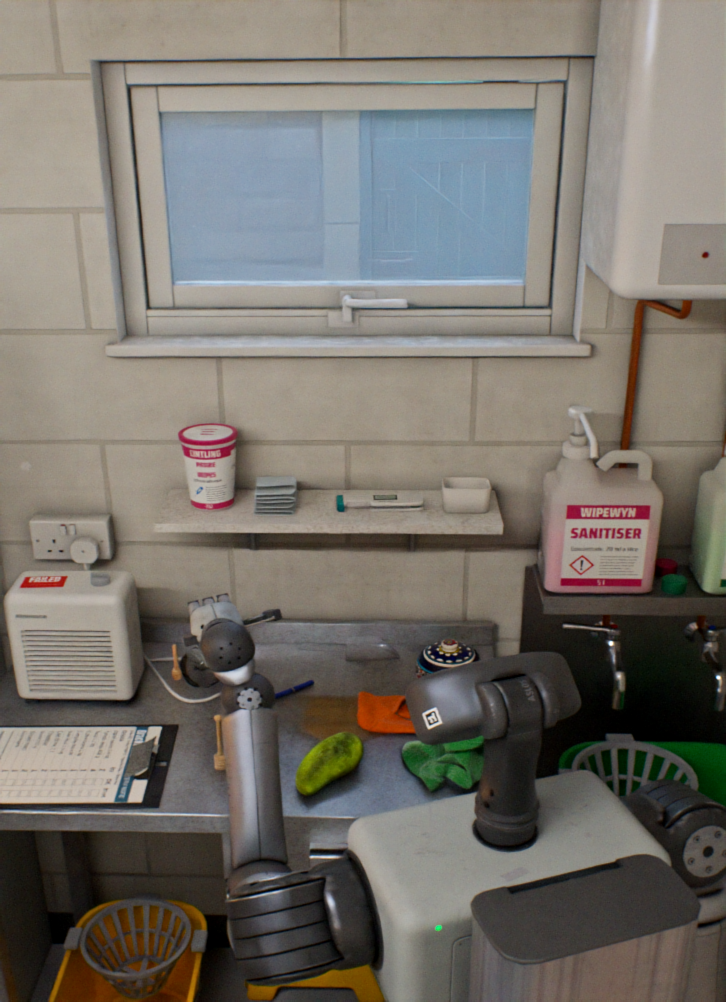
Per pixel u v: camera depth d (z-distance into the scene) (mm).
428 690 1105
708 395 1960
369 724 1911
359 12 1714
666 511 2060
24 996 2384
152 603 2187
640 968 996
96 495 2089
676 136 1467
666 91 1444
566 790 1233
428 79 1808
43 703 1995
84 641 1950
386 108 1843
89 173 1834
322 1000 2423
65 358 1975
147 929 2353
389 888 1097
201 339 1973
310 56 1745
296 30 1729
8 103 1791
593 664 2203
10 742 1873
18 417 2027
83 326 1948
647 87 1446
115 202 1912
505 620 2174
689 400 1965
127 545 2133
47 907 2548
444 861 1126
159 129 1871
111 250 1903
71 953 2245
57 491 2089
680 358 1933
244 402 1998
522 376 1958
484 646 2171
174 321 1999
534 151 1864
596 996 993
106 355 1945
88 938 2341
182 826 1709
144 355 1941
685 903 1008
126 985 2214
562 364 1946
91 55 1755
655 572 2032
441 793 1741
